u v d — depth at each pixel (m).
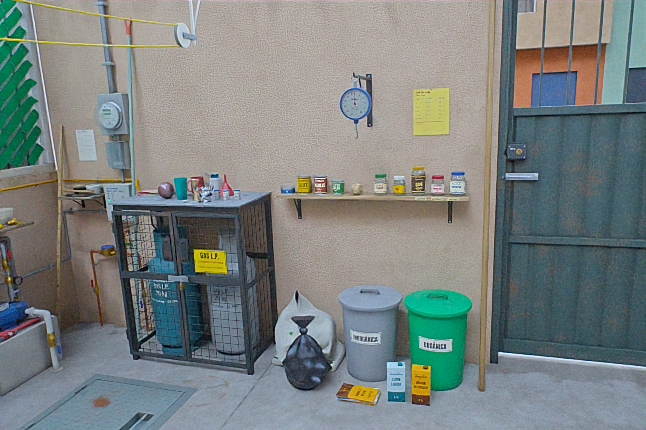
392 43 2.661
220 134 3.078
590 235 2.693
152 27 3.055
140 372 2.966
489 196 2.528
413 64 2.653
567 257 2.752
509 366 2.866
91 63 3.239
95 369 3.023
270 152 3.006
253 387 2.755
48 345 3.004
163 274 2.883
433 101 2.662
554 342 2.879
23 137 3.281
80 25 3.201
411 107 2.705
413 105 2.697
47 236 3.450
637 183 2.572
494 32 2.455
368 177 2.861
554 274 2.802
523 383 2.687
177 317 3.076
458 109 2.636
